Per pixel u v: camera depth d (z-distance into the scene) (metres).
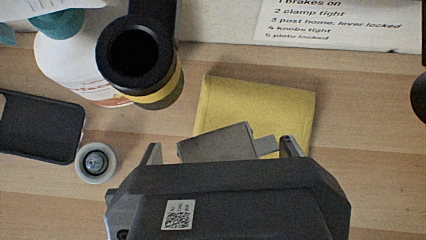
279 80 0.452
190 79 0.457
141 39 0.190
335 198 0.170
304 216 0.150
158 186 0.174
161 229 0.149
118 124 0.454
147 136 0.450
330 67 0.451
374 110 0.442
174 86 0.199
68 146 0.451
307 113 0.433
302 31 0.397
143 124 0.453
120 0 0.362
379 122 0.440
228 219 0.152
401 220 0.425
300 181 0.169
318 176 0.171
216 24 0.404
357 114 0.443
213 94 0.436
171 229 0.149
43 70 0.307
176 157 0.446
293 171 0.176
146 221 0.155
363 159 0.436
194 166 0.188
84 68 0.301
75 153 0.441
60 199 0.446
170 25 0.205
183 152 0.243
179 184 0.174
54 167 0.451
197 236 0.143
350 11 0.341
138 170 0.189
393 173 0.432
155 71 0.171
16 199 0.448
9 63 0.470
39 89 0.464
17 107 0.460
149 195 0.172
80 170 0.433
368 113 0.442
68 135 0.453
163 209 0.162
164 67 0.171
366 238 0.425
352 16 0.351
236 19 0.387
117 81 0.171
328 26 0.379
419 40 0.398
